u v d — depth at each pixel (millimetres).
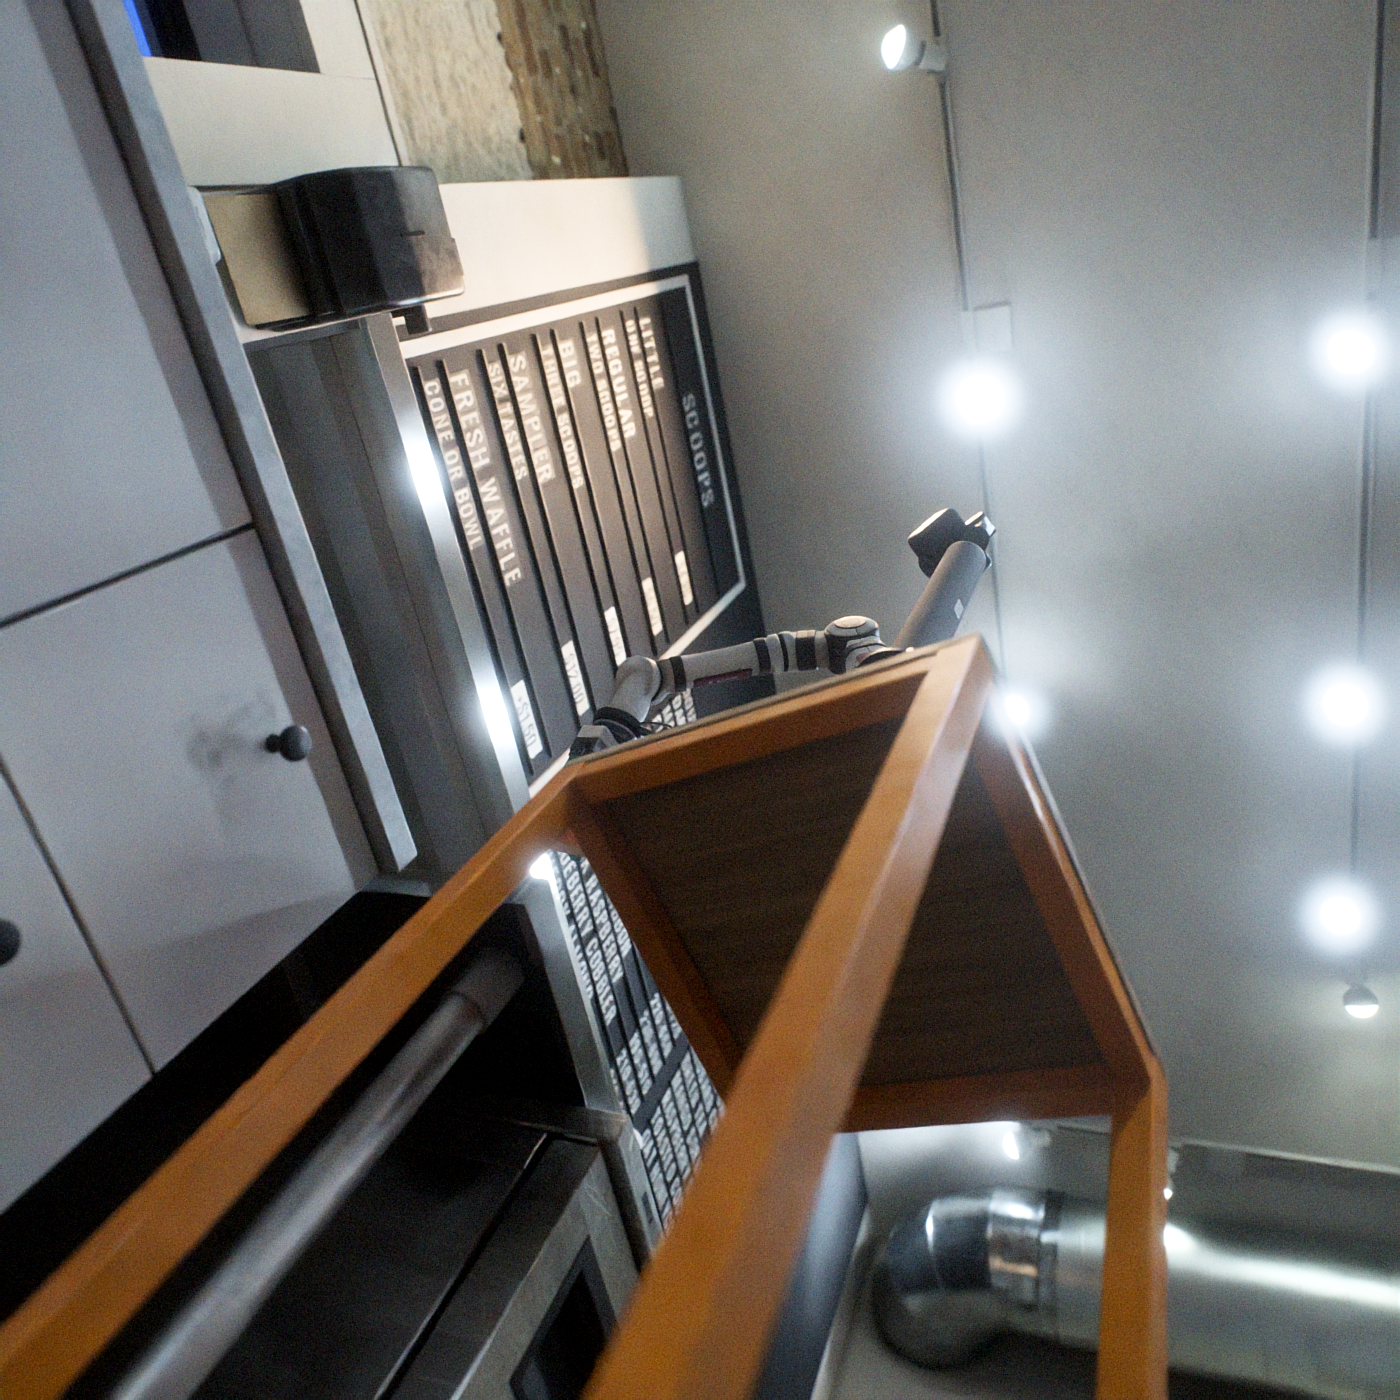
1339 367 2665
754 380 3242
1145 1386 585
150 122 748
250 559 842
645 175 3104
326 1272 852
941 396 3056
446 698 1718
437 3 2317
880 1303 4206
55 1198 991
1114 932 3585
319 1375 769
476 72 2437
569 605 2428
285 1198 721
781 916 880
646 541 2791
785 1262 333
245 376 819
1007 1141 4155
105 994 722
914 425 3119
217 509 814
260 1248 690
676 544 2969
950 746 603
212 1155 539
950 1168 4330
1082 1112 813
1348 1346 3362
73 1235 943
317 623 882
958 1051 870
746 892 883
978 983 834
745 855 867
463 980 906
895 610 3388
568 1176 896
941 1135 4272
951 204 2820
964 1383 4020
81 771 709
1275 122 2506
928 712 631
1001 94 2688
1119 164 2657
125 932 736
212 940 802
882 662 760
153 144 750
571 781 863
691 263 3105
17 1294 893
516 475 2242
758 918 890
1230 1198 3872
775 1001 423
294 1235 706
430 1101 1010
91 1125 710
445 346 2035
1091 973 757
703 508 3122
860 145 2858
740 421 3314
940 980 847
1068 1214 3869
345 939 1081
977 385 2857
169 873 769
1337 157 2491
